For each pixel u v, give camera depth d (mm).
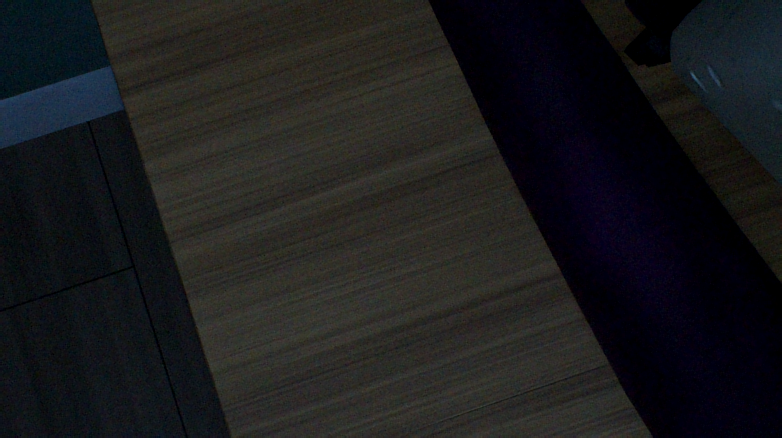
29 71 1318
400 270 449
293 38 469
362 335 444
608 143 414
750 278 405
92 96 1399
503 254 449
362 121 461
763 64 260
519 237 450
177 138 461
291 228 453
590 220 412
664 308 401
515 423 436
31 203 1424
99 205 1422
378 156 458
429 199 454
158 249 1409
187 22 471
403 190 455
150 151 460
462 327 444
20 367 1383
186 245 452
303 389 440
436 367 441
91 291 1400
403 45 467
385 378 440
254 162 459
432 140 459
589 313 417
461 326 444
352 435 436
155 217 1417
